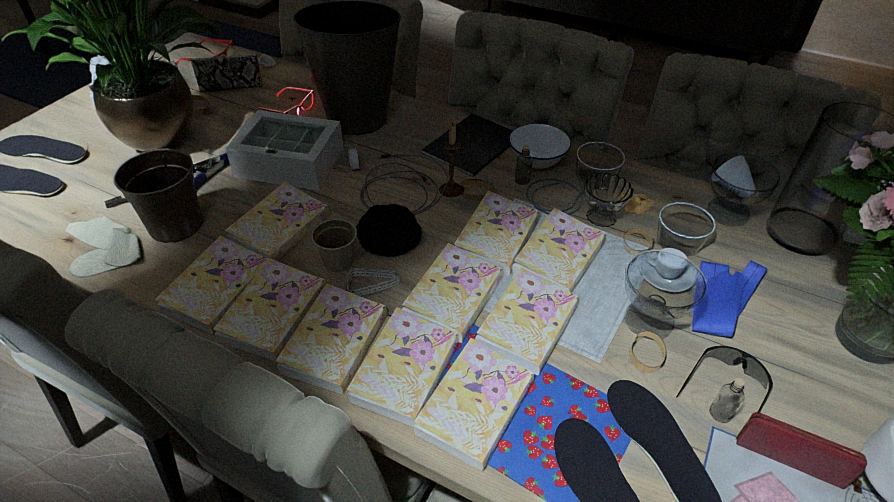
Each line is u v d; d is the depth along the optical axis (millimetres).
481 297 1225
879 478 912
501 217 1389
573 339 1190
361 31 1659
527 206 1474
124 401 1339
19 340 1454
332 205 1475
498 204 1417
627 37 3835
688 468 990
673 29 3506
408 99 1824
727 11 3314
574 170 1578
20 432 1889
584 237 1350
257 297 1213
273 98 1825
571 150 1641
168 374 875
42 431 1891
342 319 1179
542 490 972
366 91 1592
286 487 1154
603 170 1467
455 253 1299
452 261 1282
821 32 3896
